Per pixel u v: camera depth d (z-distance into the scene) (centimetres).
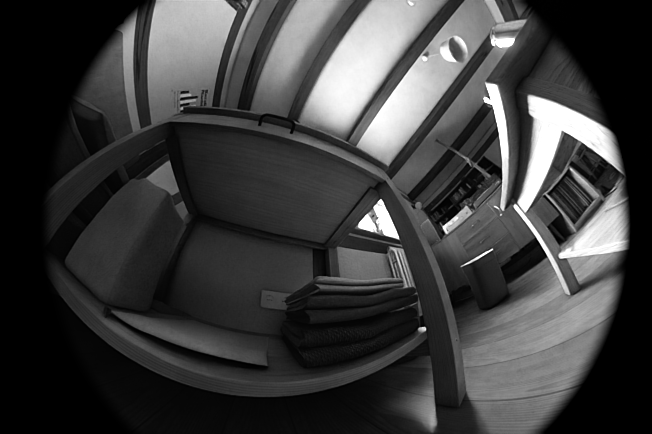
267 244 63.3
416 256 26.3
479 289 40.2
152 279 8.2
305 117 142.3
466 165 181.1
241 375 5.3
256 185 39.8
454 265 92.1
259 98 104.1
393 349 13.6
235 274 45.7
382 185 43.3
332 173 40.5
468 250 81.5
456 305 85.1
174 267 27.6
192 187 32.3
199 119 17.2
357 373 9.3
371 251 97.1
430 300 19.5
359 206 51.3
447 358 9.9
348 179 42.8
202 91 43.7
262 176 37.6
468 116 106.6
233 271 45.9
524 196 11.4
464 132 131.6
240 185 38.3
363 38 47.9
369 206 51.7
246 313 38.2
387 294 21.5
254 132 24.9
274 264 58.9
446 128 140.9
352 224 59.7
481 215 73.1
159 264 11.1
